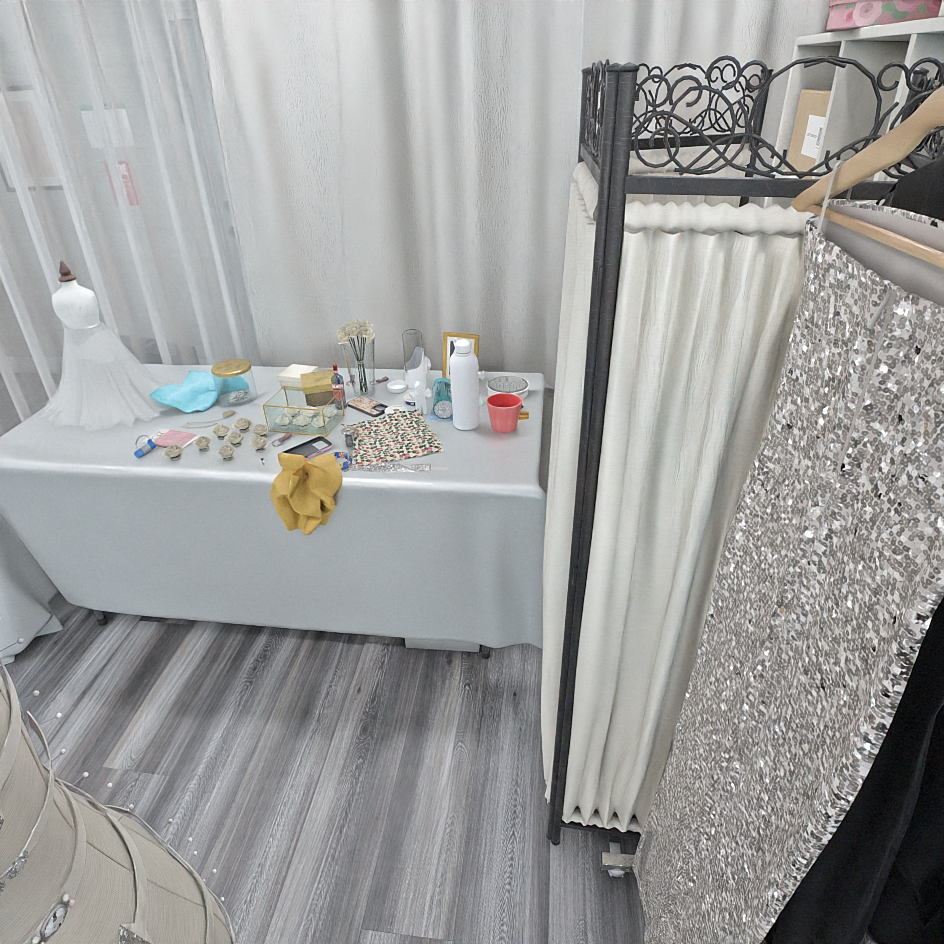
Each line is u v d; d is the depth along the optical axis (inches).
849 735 21.78
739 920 31.73
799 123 68.83
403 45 76.51
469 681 81.04
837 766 22.32
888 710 19.80
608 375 34.88
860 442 21.10
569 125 77.61
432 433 75.77
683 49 75.61
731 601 32.92
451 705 78.00
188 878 24.10
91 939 17.92
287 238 89.34
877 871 23.04
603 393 35.32
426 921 57.58
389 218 85.51
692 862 38.83
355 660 84.38
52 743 74.04
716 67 45.65
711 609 35.63
